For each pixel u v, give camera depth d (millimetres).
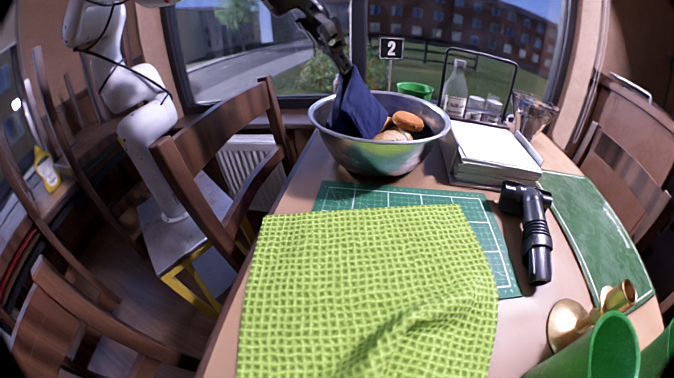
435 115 362
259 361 141
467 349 140
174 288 406
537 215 206
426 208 285
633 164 223
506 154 314
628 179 242
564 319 124
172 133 1013
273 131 590
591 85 503
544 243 181
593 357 53
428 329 160
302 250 237
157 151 225
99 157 451
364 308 185
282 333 164
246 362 138
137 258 930
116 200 1254
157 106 386
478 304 168
